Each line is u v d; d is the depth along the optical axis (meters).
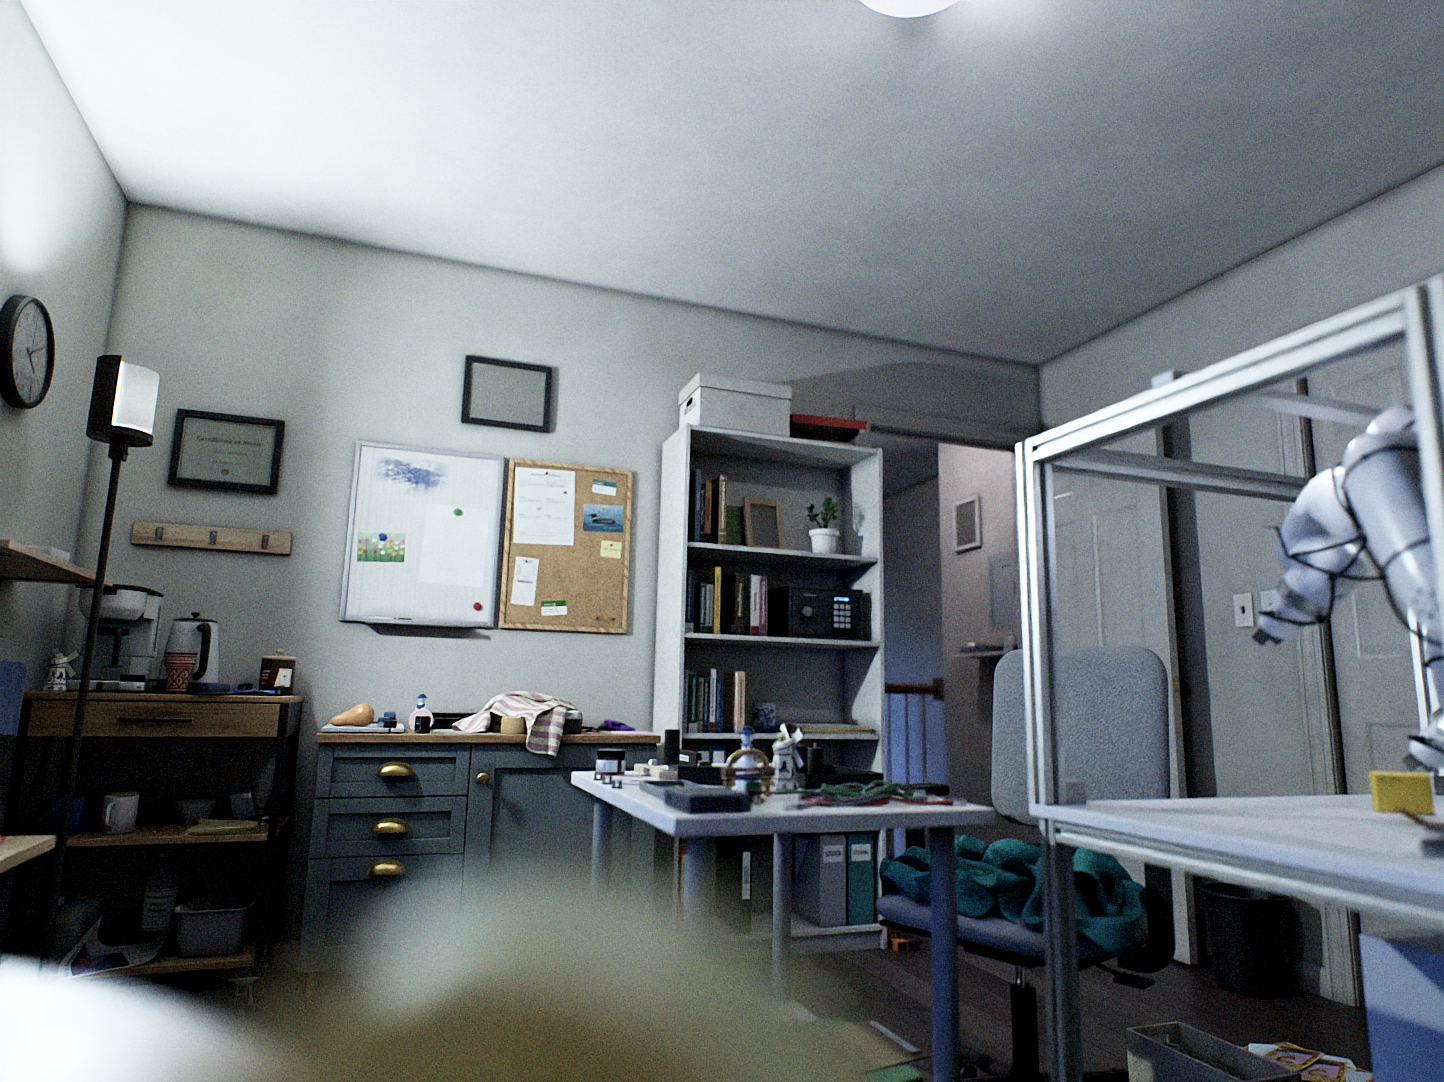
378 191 2.837
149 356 2.879
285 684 2.755
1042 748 1.359
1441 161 2.566
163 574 2.797
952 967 1.366
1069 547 3.683
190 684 2.555
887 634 6.732
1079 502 3.643
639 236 3.081
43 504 2.451
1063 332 3.801
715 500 3.242
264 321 3.018
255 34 2.166
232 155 2.661
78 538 2.732
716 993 0.107
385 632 2.999
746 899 2.989
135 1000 0.322
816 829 1.280
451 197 2.863
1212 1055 1.943
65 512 2.614
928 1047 2.240
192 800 2.650
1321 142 2.492
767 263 3.253
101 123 2.523
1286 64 2.193
